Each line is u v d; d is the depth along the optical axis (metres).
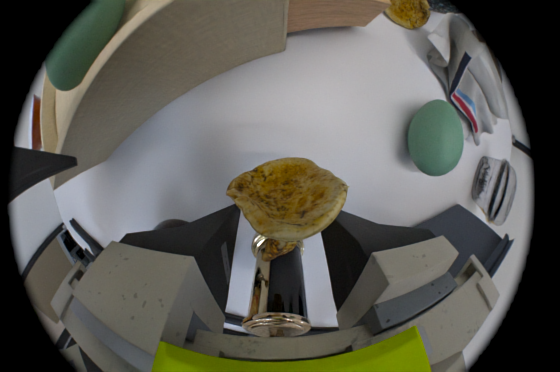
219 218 0.070
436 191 0.140
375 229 0.052
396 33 0.069
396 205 0.153
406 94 0.100
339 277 0.057
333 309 0.262
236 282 0.223
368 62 0.093
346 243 0.054
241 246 0.187
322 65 0.101
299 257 0.150
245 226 0.173
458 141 0.061
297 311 0.094
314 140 0.130
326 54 0.096
